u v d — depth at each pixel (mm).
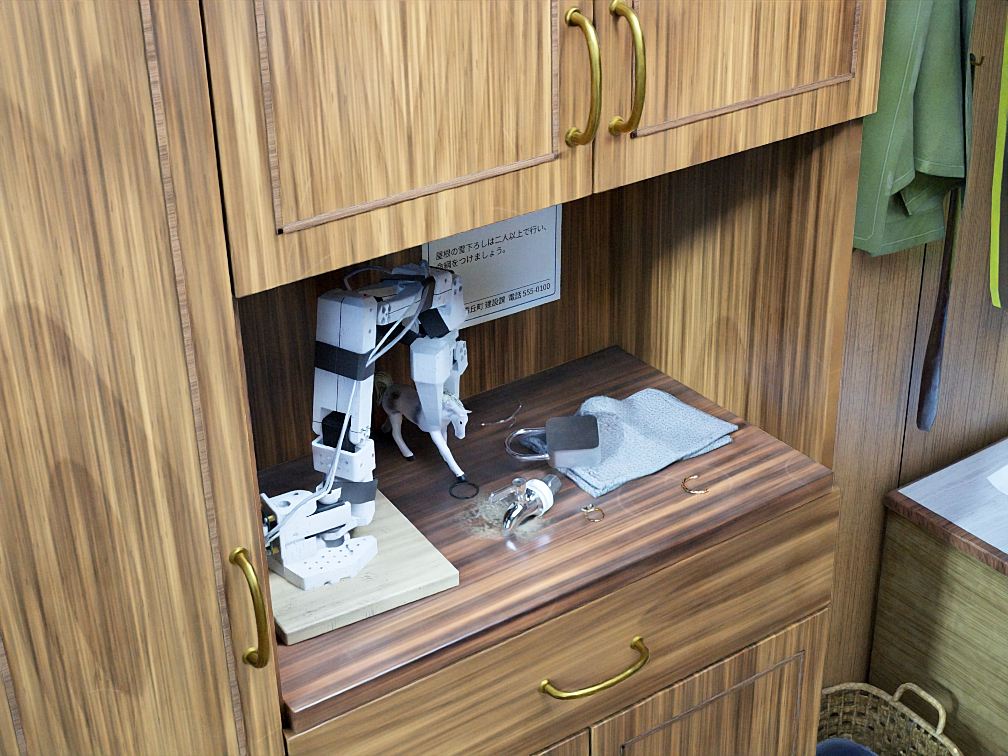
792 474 1685
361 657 1427
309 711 1372
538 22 1234
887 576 2509
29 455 1119
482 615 1478
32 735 1213
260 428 1694
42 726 1215
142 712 1267
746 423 1782
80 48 1026
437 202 1244
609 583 1541
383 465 1719
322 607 1466
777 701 1798
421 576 1506
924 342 2376
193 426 1191
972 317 2425
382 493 1669
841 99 1472
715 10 1338
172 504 1207
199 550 1239
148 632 1240
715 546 1621
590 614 1546
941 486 2450
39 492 1135
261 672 1325
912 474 2493
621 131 1311
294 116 1139
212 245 1141
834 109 1472
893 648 2547
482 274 1790
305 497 1497
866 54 1469
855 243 2016
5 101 1011
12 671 1180
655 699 1661
